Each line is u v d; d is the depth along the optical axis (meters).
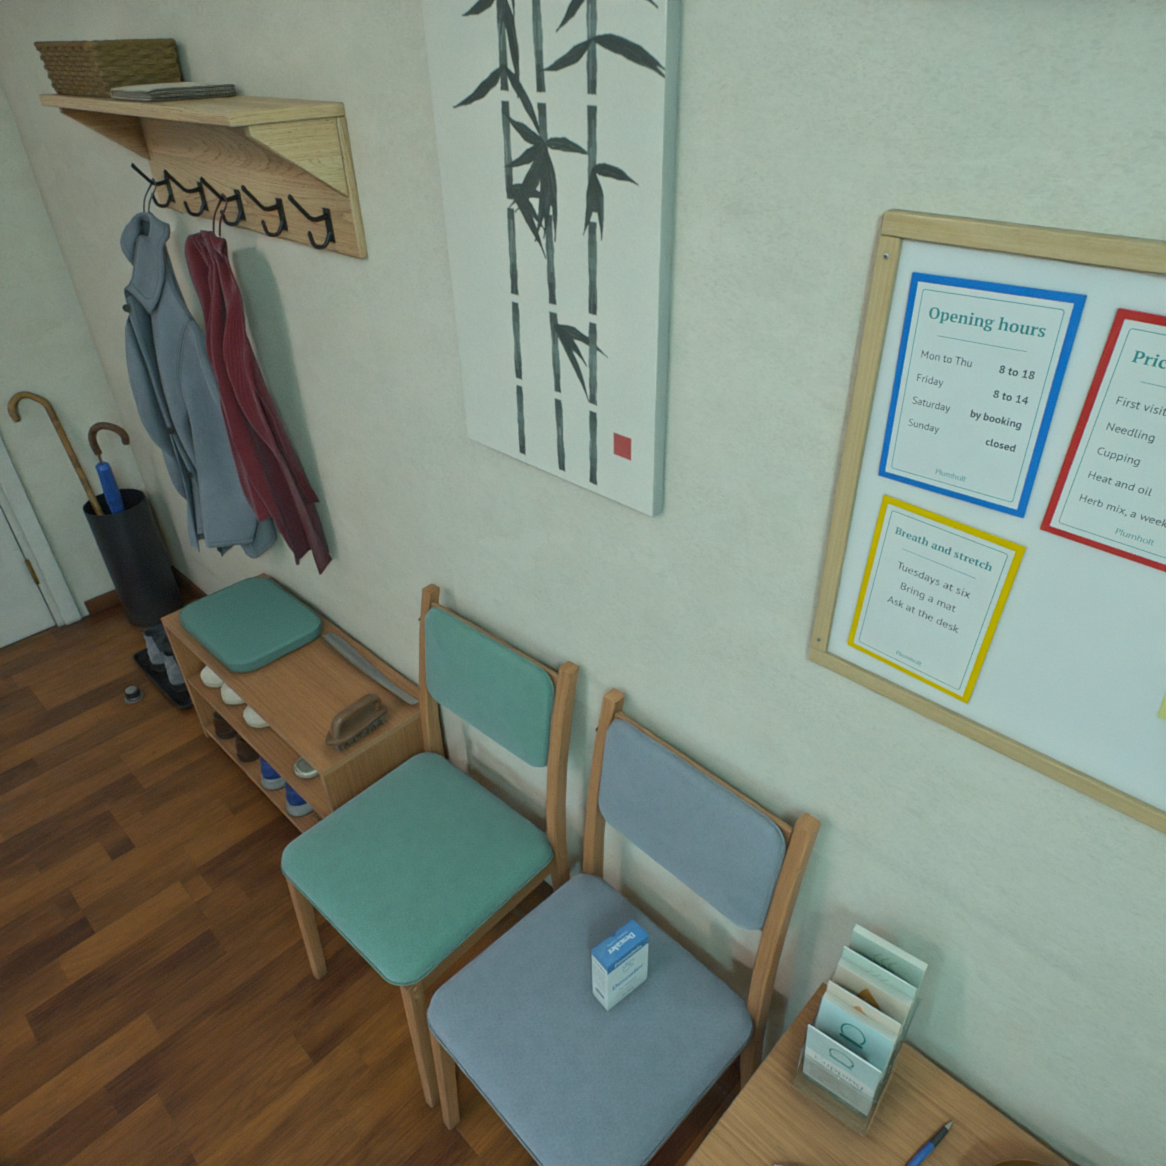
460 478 1.567
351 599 2.188
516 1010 1.396
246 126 1.259
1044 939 1.057
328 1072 1.759
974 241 0.756
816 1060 1.162
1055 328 0.743
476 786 1.825
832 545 1.008
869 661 1.053
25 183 2.537
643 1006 1.395
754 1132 1.181
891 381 0.876
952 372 0.824
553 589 1.504
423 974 1.494
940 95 0.743
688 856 1.352
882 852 1.196
